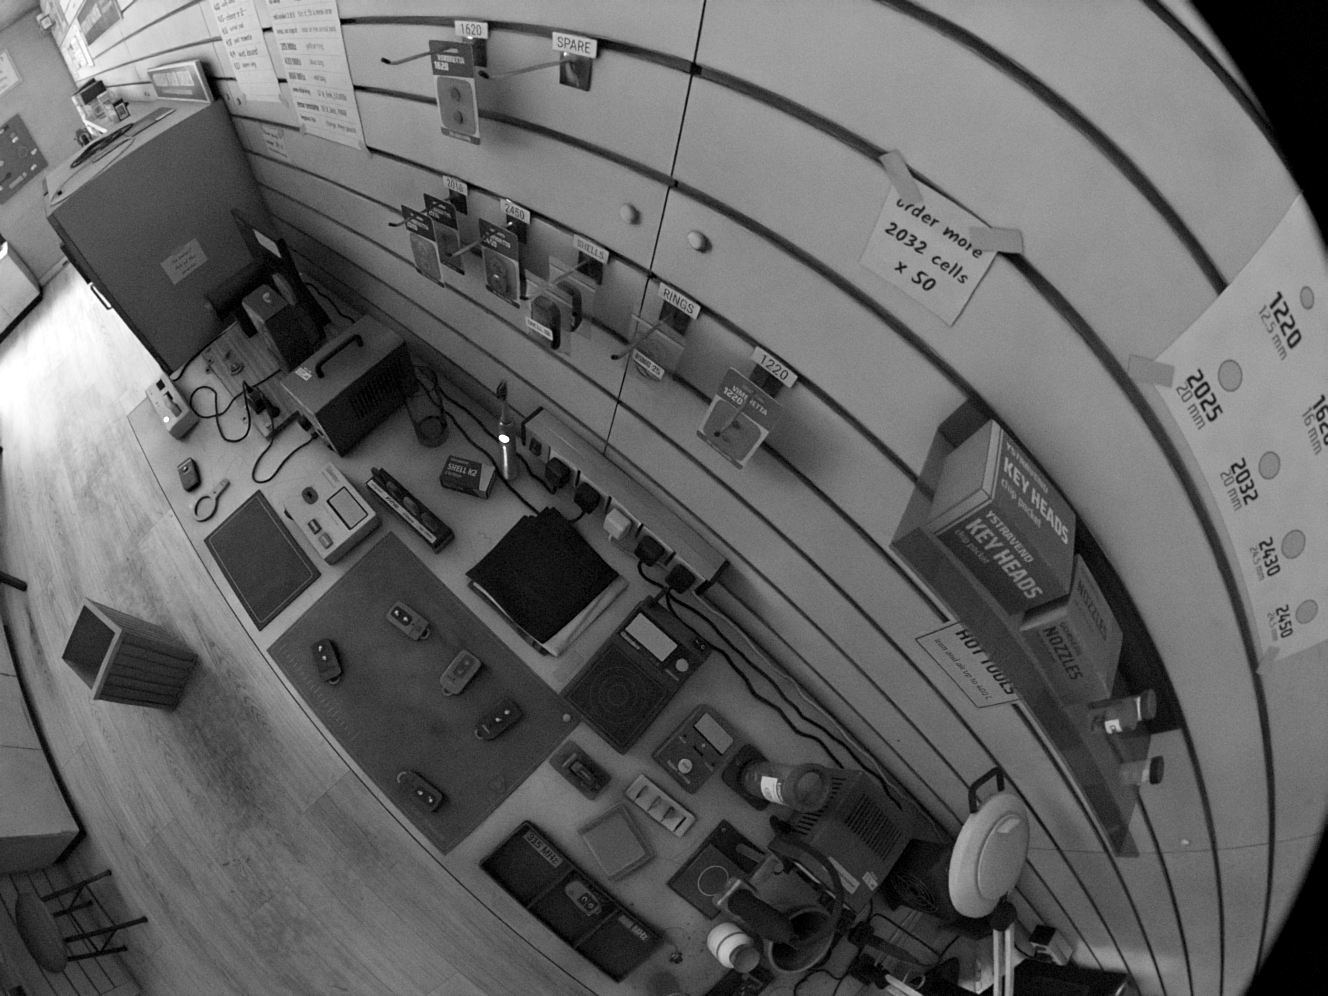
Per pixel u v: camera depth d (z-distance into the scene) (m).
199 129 0.665
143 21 0.527
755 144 0.233
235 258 0.990
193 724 1.483
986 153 0.122
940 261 0.193
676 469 0.594
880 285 0.242
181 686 1.529
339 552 0.777
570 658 0.733
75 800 1.326
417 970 1.177
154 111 0.712
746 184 0.263
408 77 0.374
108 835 1.287
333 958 1.181
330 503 0.793
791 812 0.624
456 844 0.629
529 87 0.309
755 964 0.460
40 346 2.394
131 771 1.399
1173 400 0.090
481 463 0.826
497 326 0.663
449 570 0.789
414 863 1.326
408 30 0.314
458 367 0.868
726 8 0.161
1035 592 0.187
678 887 0.584
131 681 1.253
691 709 0.697
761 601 0.644
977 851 0.298
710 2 0.163
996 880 0.273
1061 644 0.178
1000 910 0.257
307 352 0.823
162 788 1.384
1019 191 0.120
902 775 0.605
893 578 0.406
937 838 0.568
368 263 0.805
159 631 1.532
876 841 0.499
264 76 0.509
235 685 1.541
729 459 0.462
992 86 0.089
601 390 0.598
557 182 0.385
